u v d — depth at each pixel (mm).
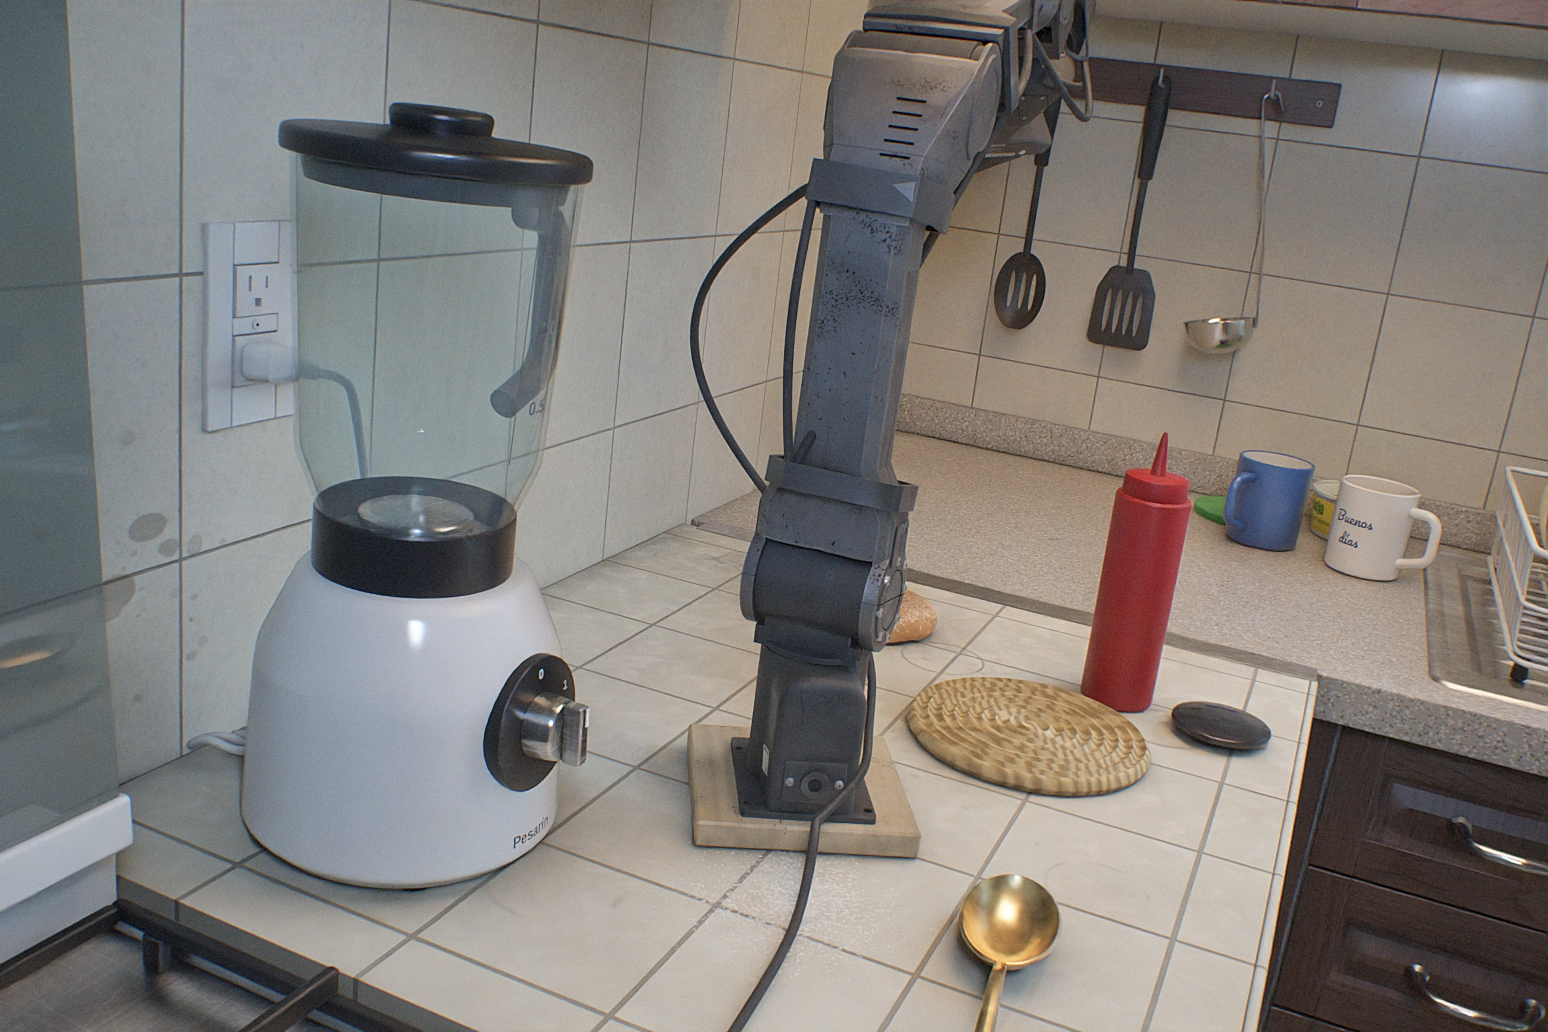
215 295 748
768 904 728
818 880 757
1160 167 1705
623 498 1245
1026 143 1126
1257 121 1649
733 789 811
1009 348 1829
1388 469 1670
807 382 764
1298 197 1648
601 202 1101
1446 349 1616
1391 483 1495
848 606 771
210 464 778
